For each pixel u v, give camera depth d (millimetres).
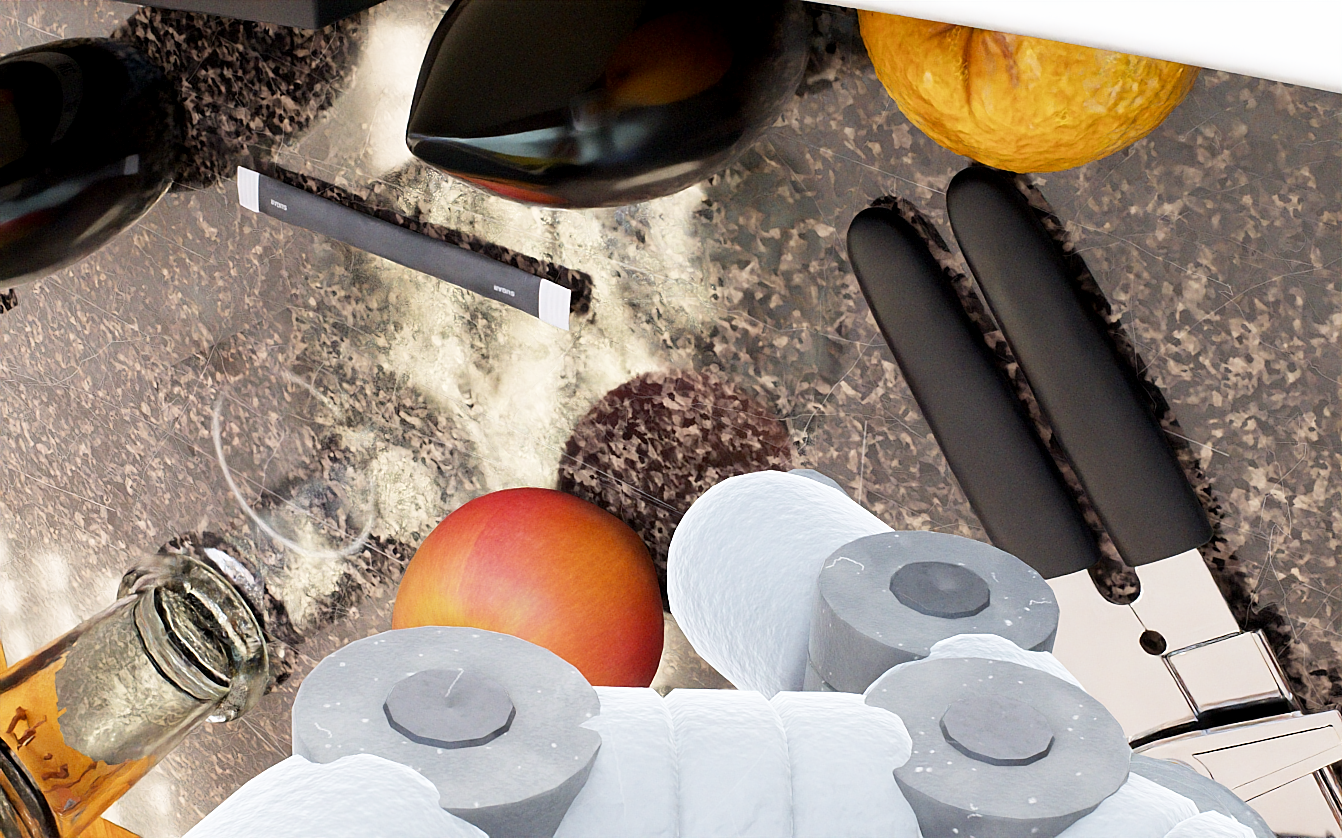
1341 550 412
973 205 414
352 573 583
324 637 604
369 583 581
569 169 355
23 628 698
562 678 147
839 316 454
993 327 434
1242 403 410
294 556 594
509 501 483
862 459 468
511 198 360
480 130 340
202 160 541
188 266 563
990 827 139
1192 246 401
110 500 633
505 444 527
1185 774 165
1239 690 434
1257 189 387
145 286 577
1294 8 197
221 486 598
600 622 468
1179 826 140
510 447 526
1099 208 408
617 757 140
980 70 346
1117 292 414
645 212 470
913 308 433
